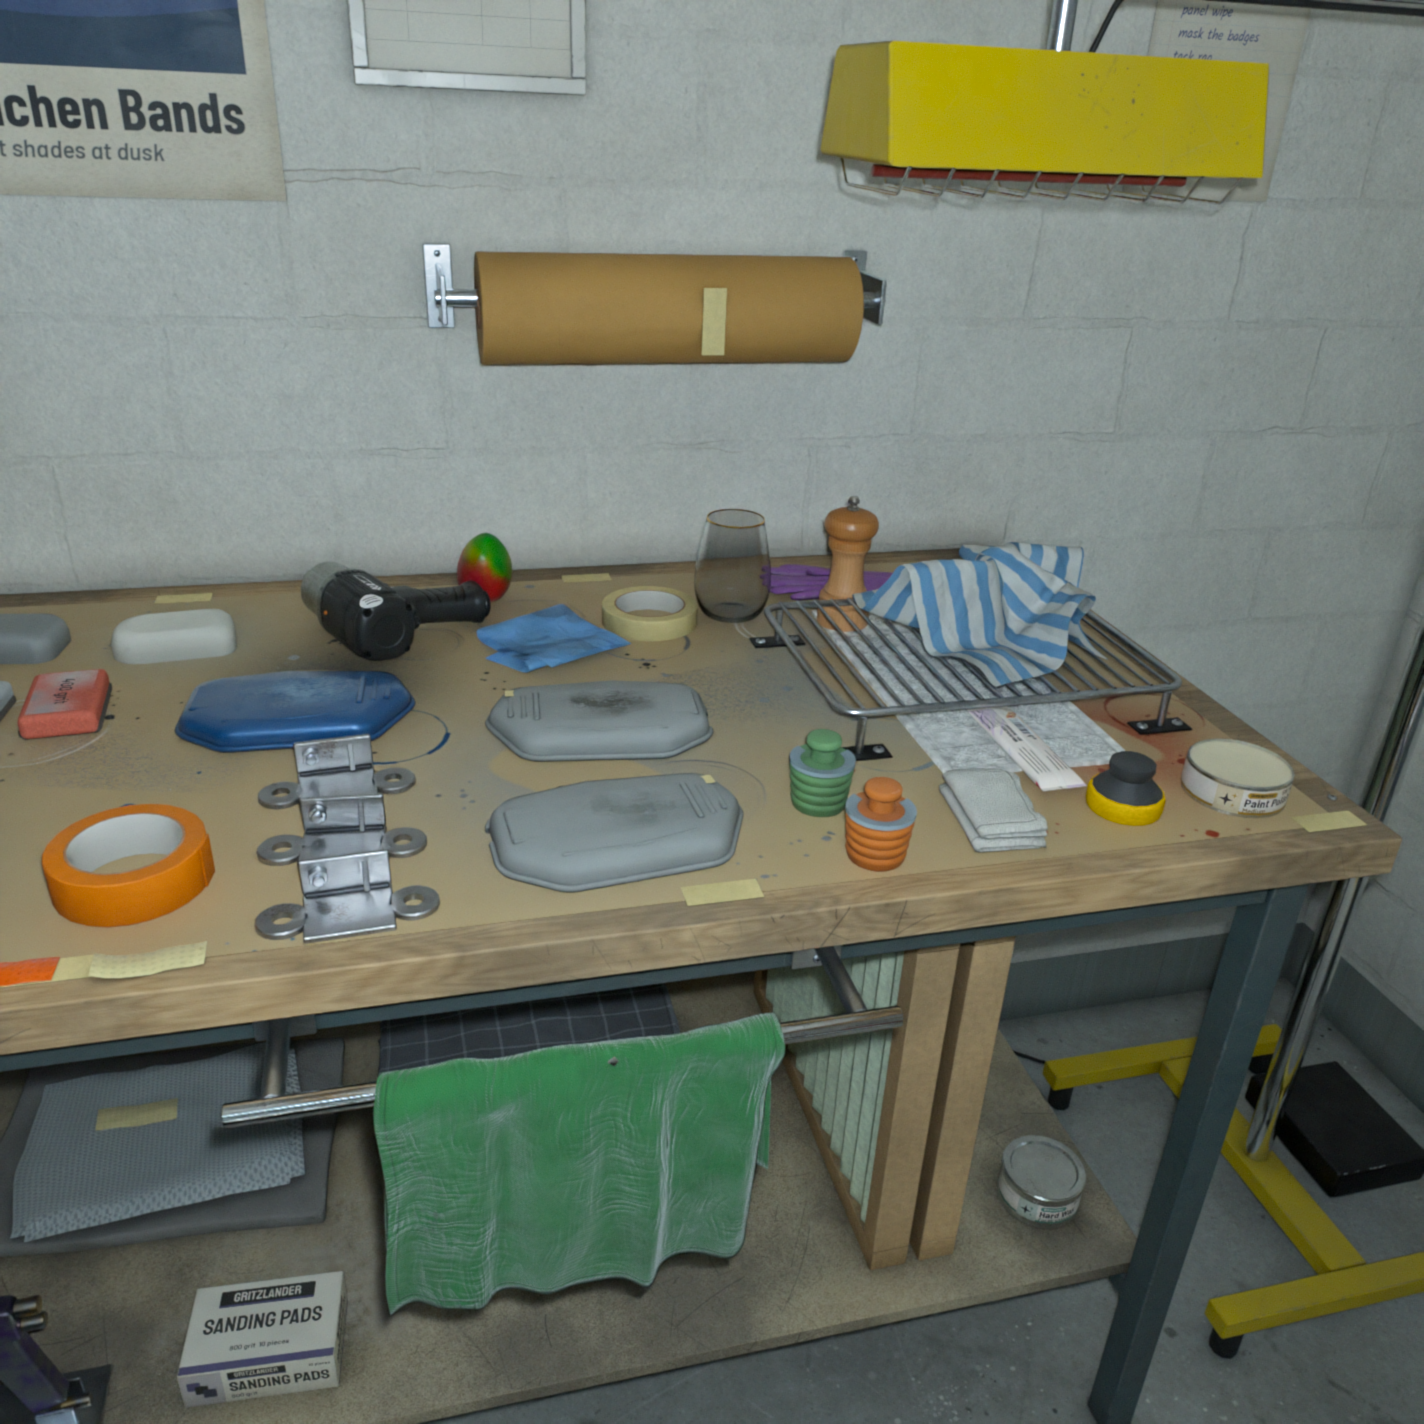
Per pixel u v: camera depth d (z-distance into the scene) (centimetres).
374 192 128.0
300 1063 159.9
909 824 92.7
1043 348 155.3
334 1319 123.4
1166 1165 128.5
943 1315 159.8
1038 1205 141.4
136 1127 146.1
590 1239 89.9
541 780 104.7
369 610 120.6
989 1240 141.3
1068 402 159.7
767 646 131.8
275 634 129.9
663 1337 128.5
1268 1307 153.8
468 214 131.2
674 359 132.5
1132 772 101.0
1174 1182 127.3
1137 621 179.2
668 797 98.1
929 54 91.0
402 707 113.9
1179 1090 189.3
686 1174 90.4
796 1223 142.3
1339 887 153.9
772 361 136.5
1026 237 148.0
